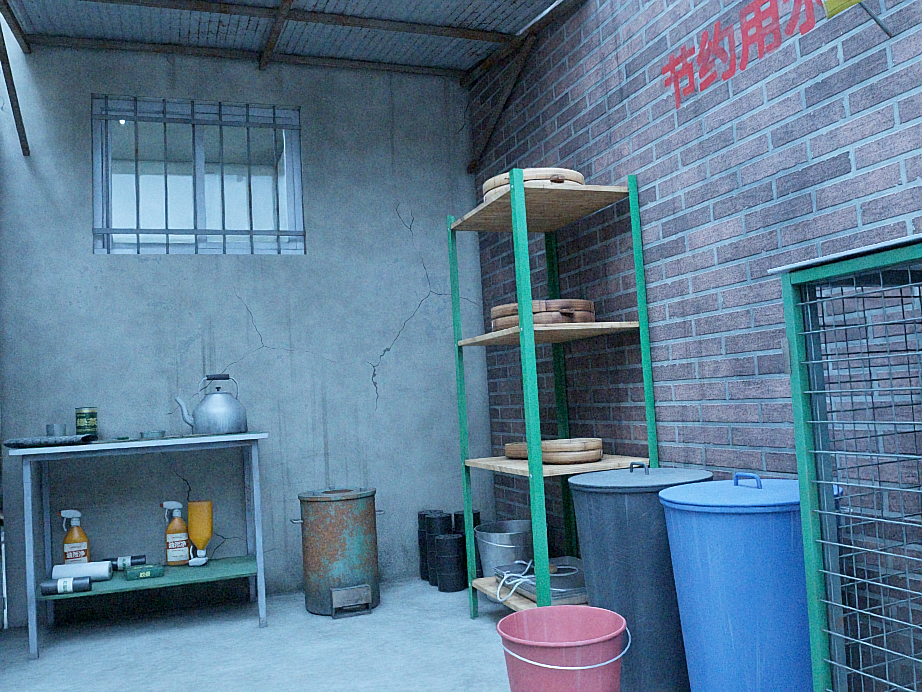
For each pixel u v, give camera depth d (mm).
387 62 3686
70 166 3223
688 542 1649
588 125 2812
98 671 2443
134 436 3220
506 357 3570
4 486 3034
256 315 3438
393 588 3362
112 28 3141
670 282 2382
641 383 2548
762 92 1980
